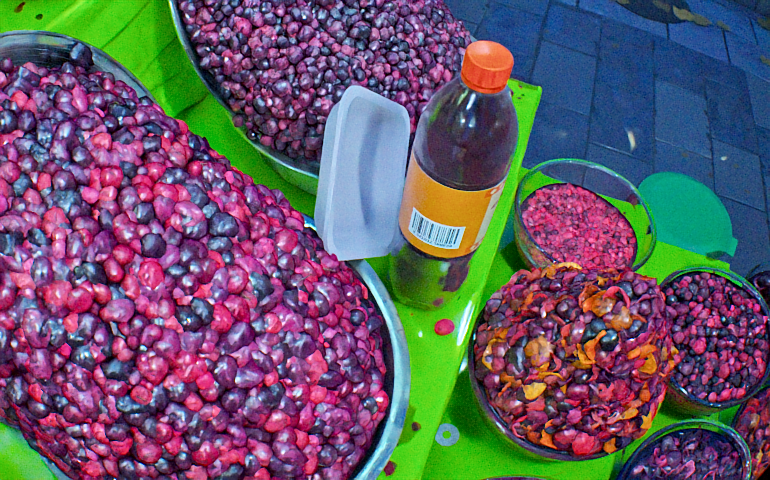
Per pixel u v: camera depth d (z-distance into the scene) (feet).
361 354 1.613
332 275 1.730
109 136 1.472
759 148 8.014
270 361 1.407
